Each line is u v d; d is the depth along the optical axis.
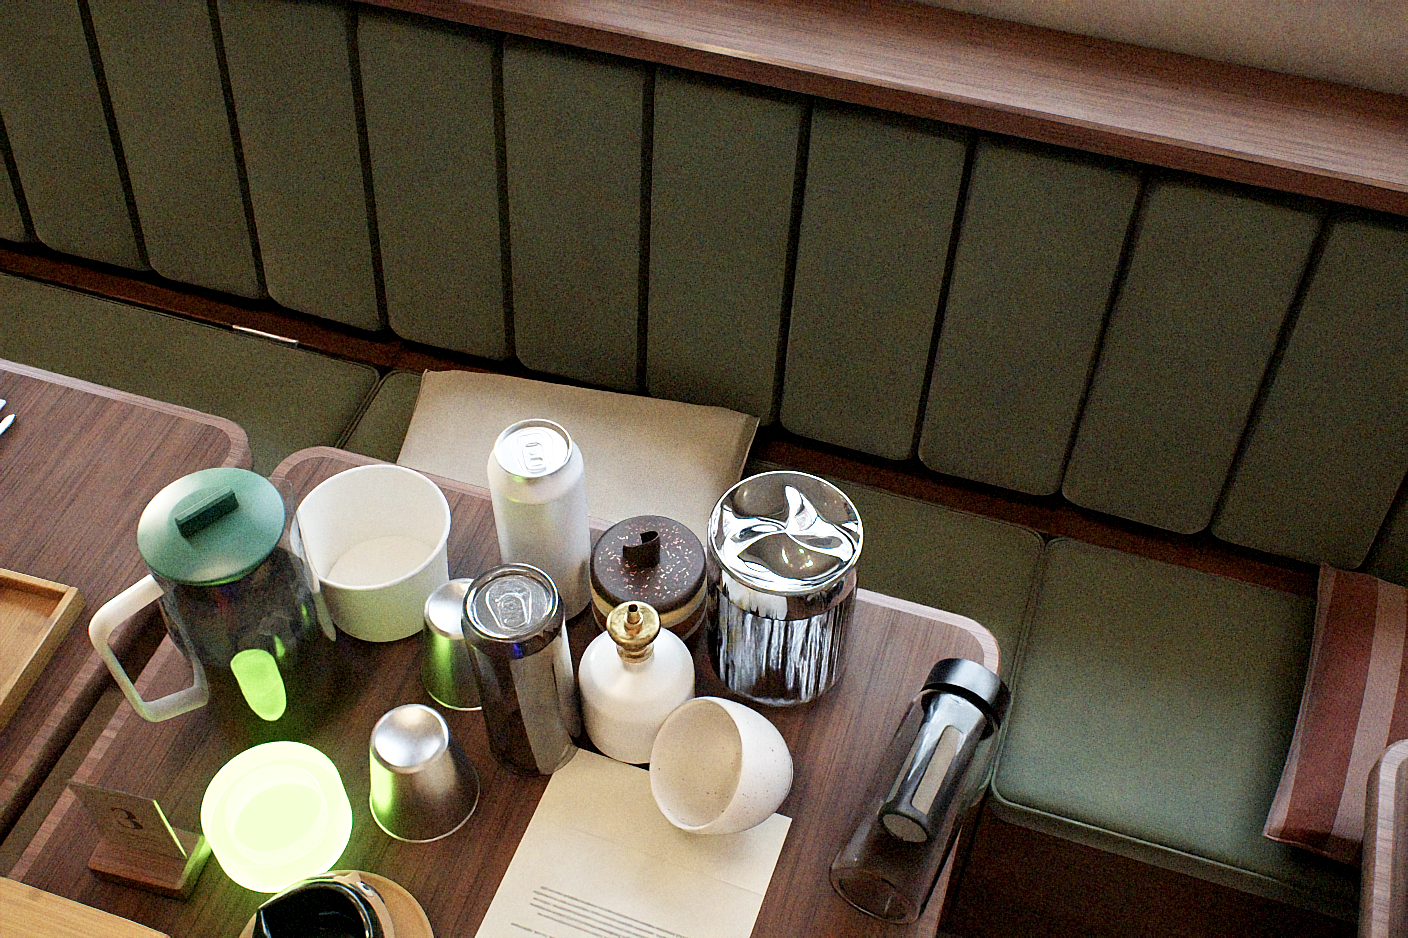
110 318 1.760
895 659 1.143
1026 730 1.429
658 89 1.391
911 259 1.415
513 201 1.521
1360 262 1.284
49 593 1.157
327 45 1.469
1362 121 1.259
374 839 1.048
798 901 1.022
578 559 1.112
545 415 1.523
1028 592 1.537
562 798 1.068
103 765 1.082
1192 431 1.444
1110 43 1.325
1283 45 1.288
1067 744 1.417
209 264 1.713
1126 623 1.501
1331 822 1.289
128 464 1.257
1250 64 1.310
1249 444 1.441
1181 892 1.459
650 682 1.037
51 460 1.259
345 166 1.557
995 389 1.483
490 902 1.020
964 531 1.575
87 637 1.150
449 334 1.667
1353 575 1.462
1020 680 1.471
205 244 1.692
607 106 1.417
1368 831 1.071
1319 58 1.287
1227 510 1.497
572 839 1.048
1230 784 1.393
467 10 1.370
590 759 1.087
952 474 1.579
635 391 1.654
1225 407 1.415
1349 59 1.279
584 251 1.526
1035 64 1.305
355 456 1.264
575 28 1.347
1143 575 1.537
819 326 1.499
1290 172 1.229
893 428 1.558
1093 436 1.484
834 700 1.120
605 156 1.448
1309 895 1.346
